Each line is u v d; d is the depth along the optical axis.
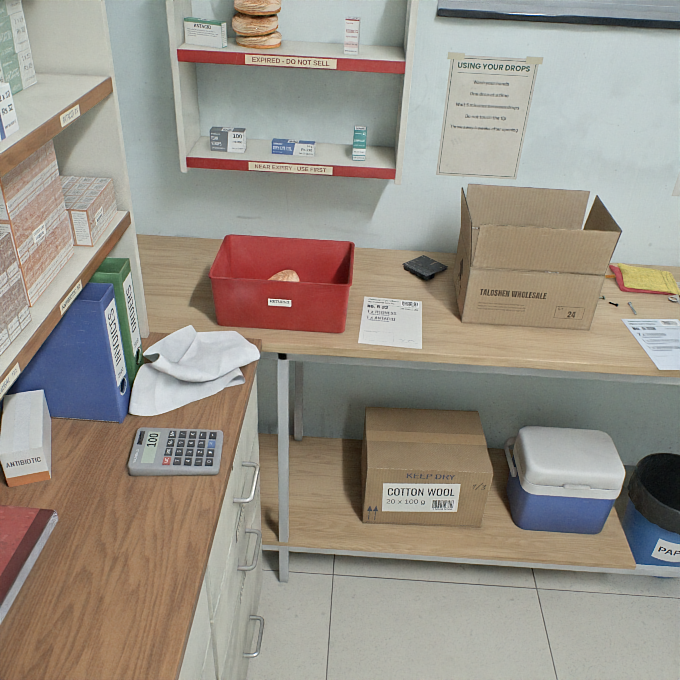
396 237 1.889
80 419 1.202
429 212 1.843
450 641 1.847
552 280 1.505
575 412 2.200
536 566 1.892
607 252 1.455
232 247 1.631
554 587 2.005
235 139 1.639
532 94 1.660
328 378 2.172
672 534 1.925
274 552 2.067
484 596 1.969
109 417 1.195
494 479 2.115
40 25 1.096
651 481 2.115
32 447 1.044
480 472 1.829
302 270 1.654
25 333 0.920
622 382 2.125
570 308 1.542
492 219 1.661
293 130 1.738
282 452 1.694
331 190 1.822
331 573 2.013
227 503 1.199
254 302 1.476
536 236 1.439
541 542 1.917
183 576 0.945
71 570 0.945
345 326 1.545
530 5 1.648
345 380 2.173
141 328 1.414
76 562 0.957
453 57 1.622
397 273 1.768
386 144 1.746
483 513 1.916
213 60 1.492
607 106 1.668
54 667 0.829
